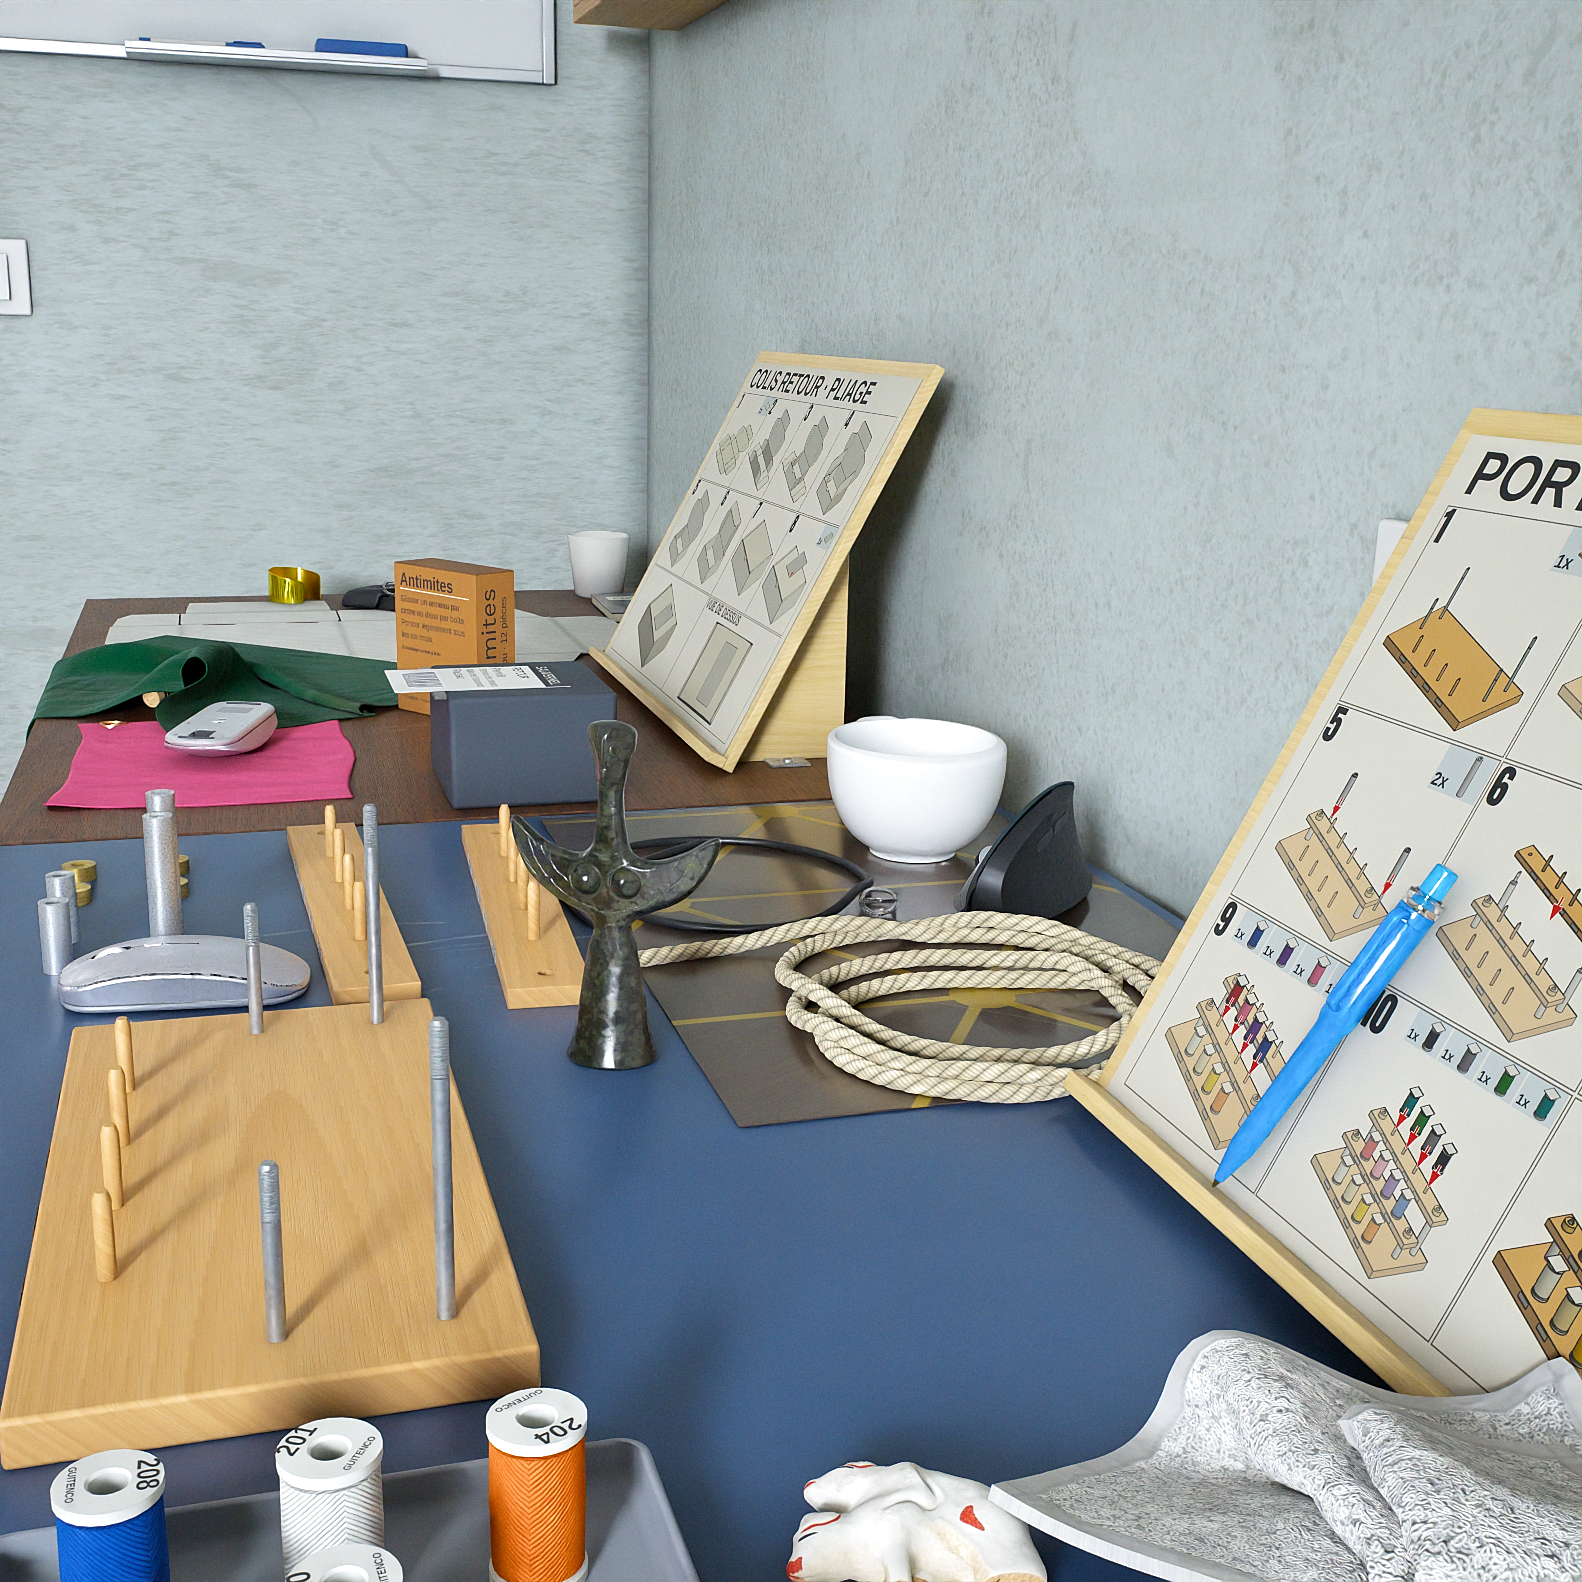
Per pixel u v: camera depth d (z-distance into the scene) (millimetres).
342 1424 449
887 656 1503
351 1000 848
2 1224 642
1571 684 620
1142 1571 440
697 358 2041
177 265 2091
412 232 2157
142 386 2112
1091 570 1142
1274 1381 497
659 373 2219
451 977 892
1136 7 1050
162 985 832
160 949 848
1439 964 618
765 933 929
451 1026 830
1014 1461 522
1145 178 1050
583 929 966
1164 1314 602
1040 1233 654
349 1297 570
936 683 1402
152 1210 621
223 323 2121
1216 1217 640
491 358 2220
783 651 1294
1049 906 979
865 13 1473
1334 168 874
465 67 2117
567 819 1171
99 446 2115
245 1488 502
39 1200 660
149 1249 596
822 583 1288
